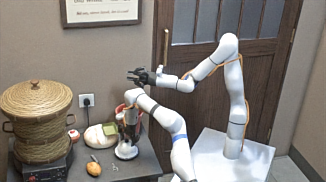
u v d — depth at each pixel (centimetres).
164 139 273.4
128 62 234.2
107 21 214.7
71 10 206.6
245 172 222.0
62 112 192.2
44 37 212.0
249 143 244.5
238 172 221.6
